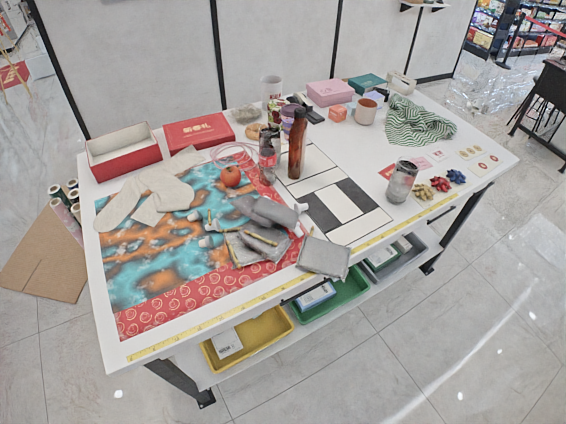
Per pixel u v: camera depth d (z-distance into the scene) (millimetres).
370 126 1129
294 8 2087
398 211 832
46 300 1451
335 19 2317
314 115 1128
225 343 1122
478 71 4000
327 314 1245
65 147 2392
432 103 1298
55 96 3072
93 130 1944
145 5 1598
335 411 1184
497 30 3970
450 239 1431
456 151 1045
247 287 662
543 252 1775
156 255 706
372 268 1354
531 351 1324
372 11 2425
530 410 1123
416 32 2830
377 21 2526
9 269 1548
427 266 1648
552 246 1810
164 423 1117
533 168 2422
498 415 1126
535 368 1260
